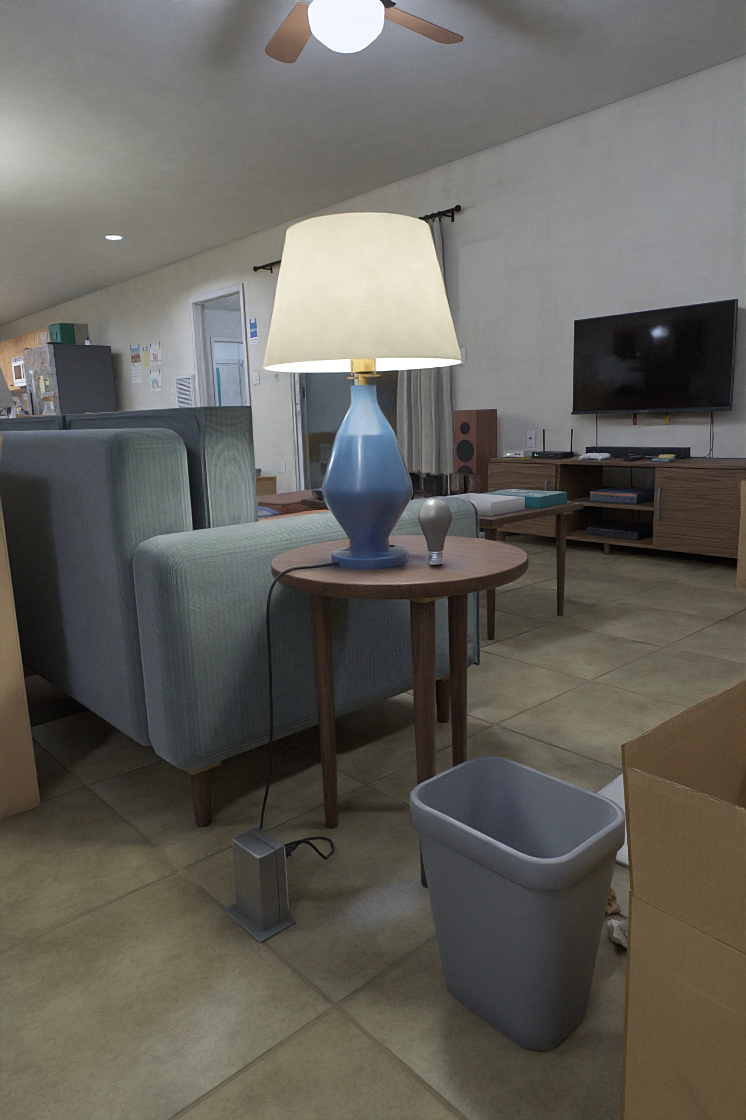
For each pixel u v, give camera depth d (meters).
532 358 4.924
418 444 5.703
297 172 5.283
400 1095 0.911
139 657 1.498
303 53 3.555
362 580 1.164
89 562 1.572
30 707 2.207
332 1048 0.982
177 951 1.171
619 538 4.180
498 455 5.255
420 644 1.213
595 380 4.484
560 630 2.792
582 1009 0.996
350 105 4.171
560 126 4.522
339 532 1.590
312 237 1.115
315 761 1.800
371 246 1.095
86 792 1.686
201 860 1.414
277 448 7.234
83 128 4.367
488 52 3.608
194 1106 0.908
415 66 3.728
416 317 1.114
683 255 4.099
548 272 4.737
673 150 4.053
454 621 1.473
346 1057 0.967
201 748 1.422
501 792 1.124
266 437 7.344
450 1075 0.936
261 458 7.466
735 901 0.679
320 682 1.440
